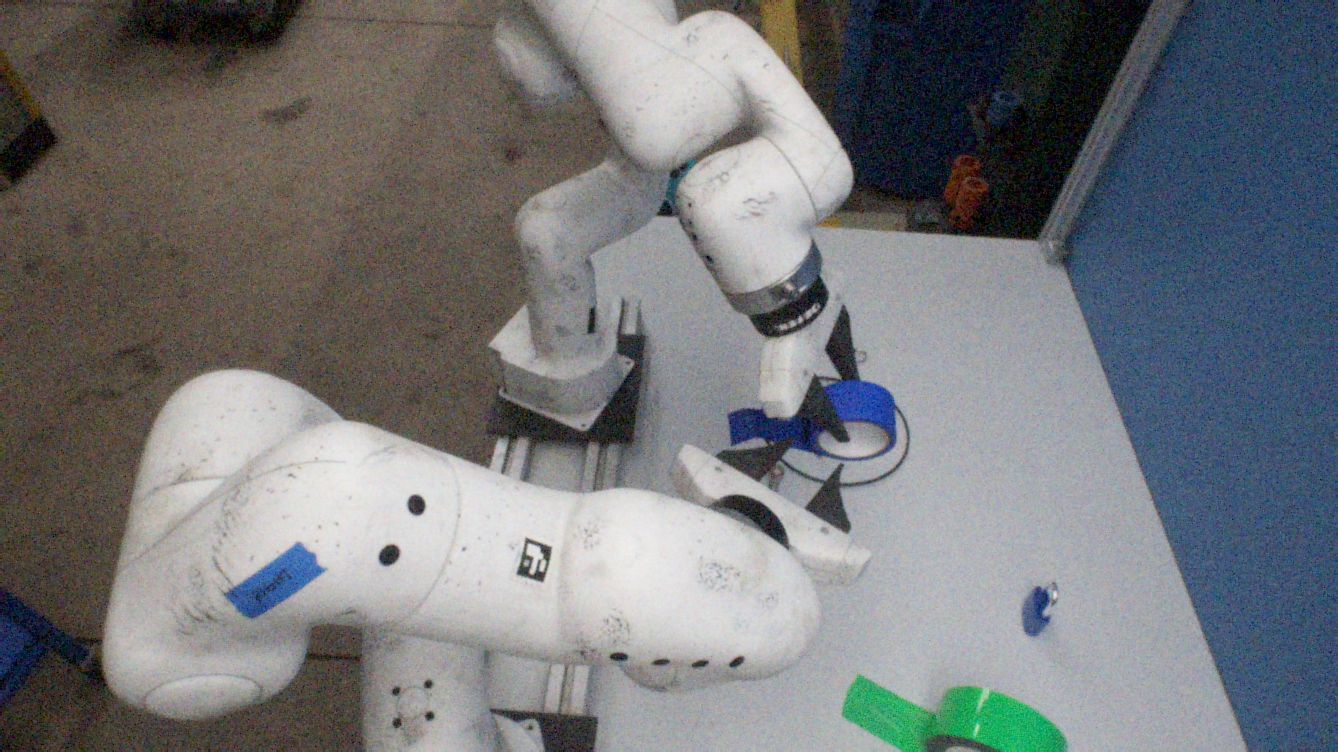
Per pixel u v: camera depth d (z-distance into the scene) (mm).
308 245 2438
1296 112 787
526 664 827
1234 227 867
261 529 286
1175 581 909
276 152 2749
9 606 1335
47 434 1957
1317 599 719
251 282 2326
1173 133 992
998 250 1282
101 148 2736
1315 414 737
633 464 993
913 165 2568
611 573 343
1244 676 804
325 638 1644
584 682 777
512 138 2843
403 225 2512
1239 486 831
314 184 2637
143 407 2019
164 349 2147
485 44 3280
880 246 1281
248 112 2905
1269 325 804
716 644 369
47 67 3070
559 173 2714
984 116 1835
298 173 2674
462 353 2167
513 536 341
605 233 830
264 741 1512
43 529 1789
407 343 2186
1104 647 856
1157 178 1020
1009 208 1867
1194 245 934
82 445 1939
